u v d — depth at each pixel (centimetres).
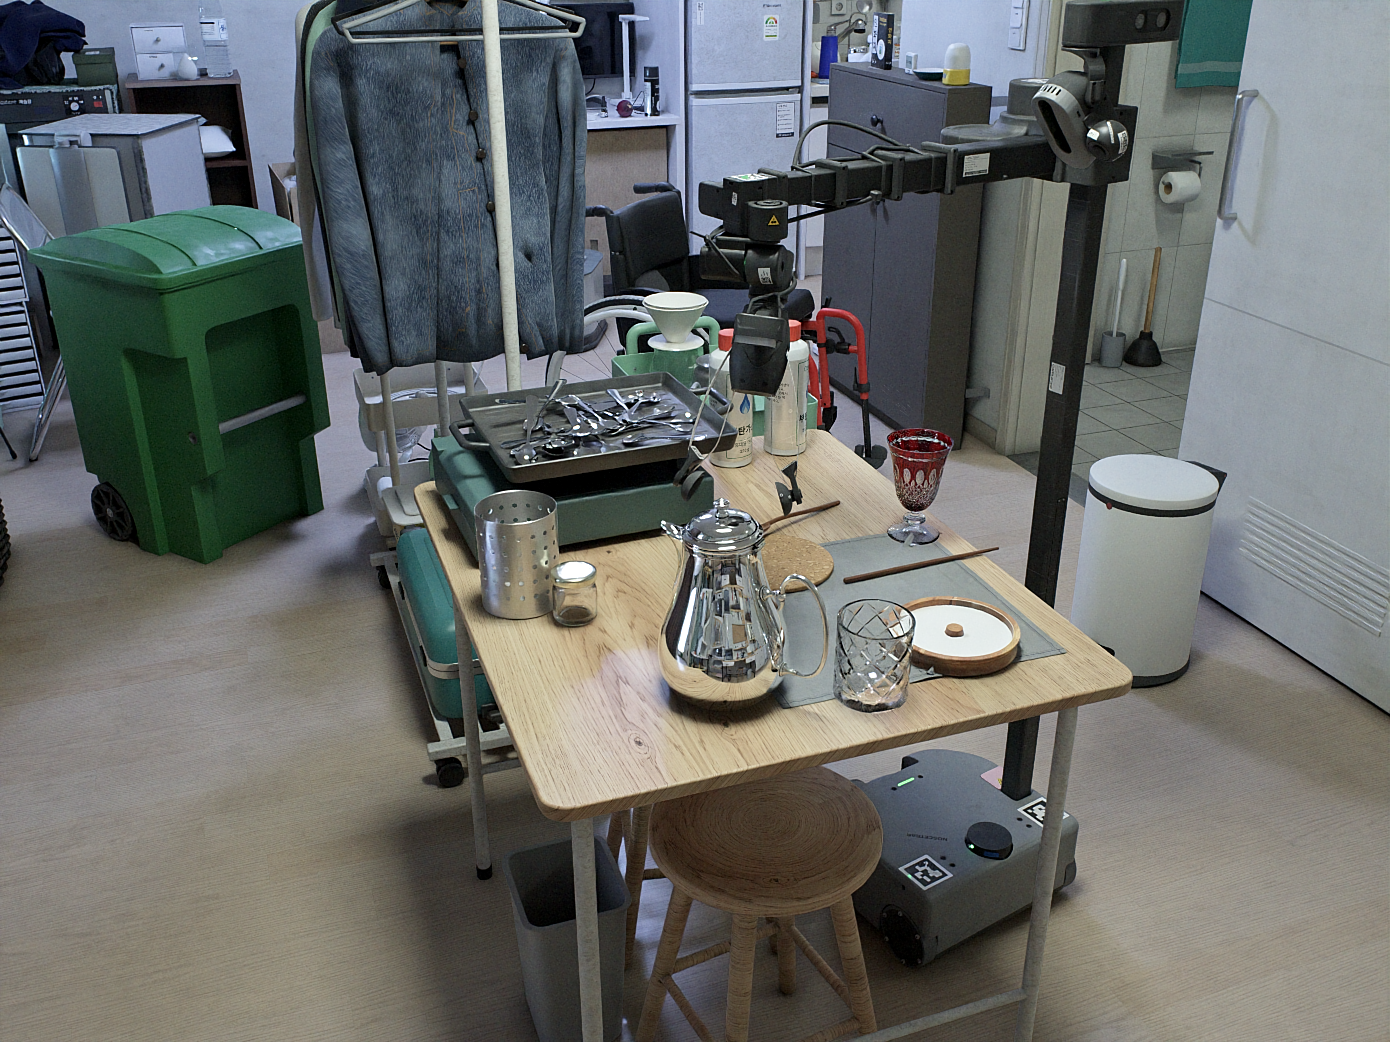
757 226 139.9
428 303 248.3
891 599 161.7
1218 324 294.2
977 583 165.7
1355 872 222.2
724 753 132.2
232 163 499.1
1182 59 434.5
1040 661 148.3
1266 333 280.8
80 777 248.3
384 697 273.5
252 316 329.7
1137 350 473.8
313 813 238.0
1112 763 251.2
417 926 211.1
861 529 180.7
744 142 552.7
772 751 132.5
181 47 486.3
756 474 198.7
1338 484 268.1
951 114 354.3
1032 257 370.6
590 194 548.5
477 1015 193.9
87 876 222.5
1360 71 248.1
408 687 277.0
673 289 379.2
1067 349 182.8
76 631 299.4
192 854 227.6
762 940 207.9
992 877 200.9
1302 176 265.1
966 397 400.4
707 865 157.0
